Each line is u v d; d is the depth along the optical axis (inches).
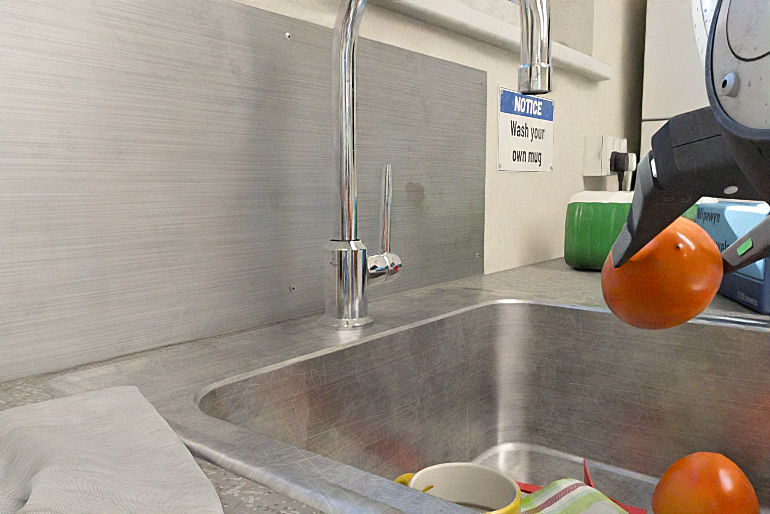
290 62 25.04
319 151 26.65
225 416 17.59
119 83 19.60
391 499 10.98
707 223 32.96
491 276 37.61
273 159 24.70
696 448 25.35
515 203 41.15
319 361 20.53
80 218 18.94
